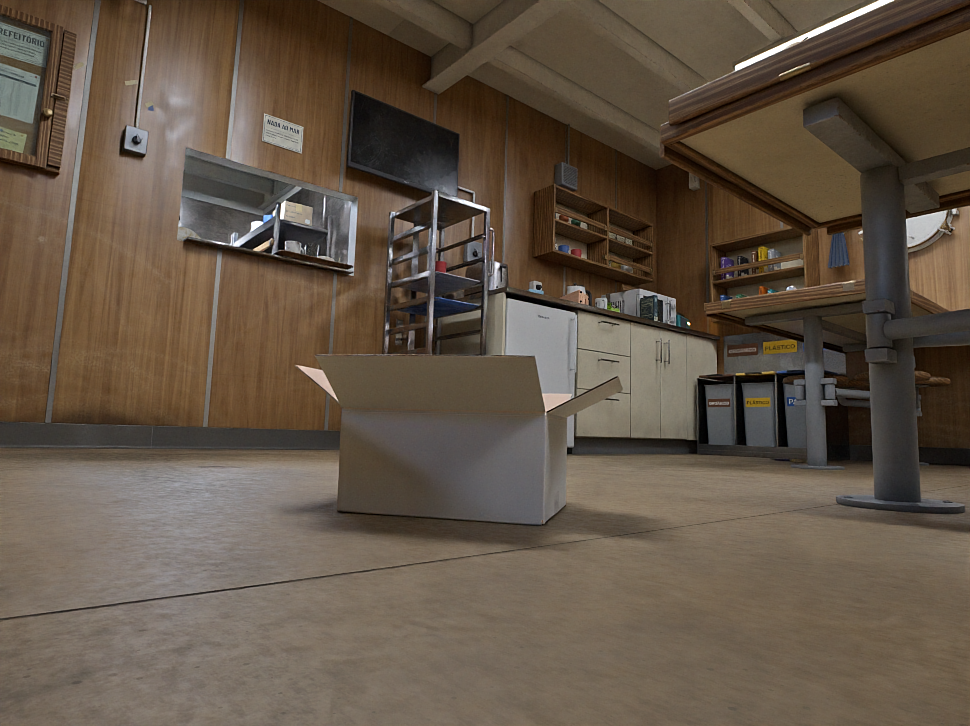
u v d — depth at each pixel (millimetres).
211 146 2907
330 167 3306
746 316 2989
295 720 253
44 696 266
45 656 311
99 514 783
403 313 3542
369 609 413
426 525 782
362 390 859
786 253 4371
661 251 5209
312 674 301
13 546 572
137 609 395
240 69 3023
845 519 957
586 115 4463
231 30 3007
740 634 382
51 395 2431
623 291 4459
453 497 838
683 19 3394
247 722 250
